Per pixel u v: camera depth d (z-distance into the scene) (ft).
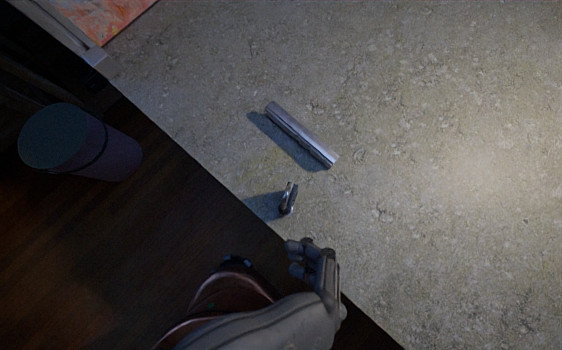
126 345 3.125
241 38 1.345
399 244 0.989
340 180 1.080
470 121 1.116
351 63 1.249
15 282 3.450
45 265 3.489
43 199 3.781
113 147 3.246
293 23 1.349
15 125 3.274
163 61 1.337
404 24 1.295
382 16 1.320
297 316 0.342
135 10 1.398
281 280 3.215
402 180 1.061
